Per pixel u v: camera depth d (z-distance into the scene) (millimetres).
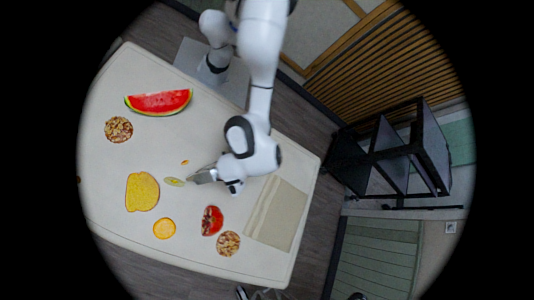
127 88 581
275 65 433
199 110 710
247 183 757
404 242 1304
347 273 1575
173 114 655
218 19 613
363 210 1773
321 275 1718
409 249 1241
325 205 1915
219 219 595
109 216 490
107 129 516
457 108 1335
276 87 1877
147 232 541
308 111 2055
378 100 1708
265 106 521
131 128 563
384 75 1443
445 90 1303
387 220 1514
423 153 1079
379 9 984
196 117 699
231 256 654
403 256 1252
